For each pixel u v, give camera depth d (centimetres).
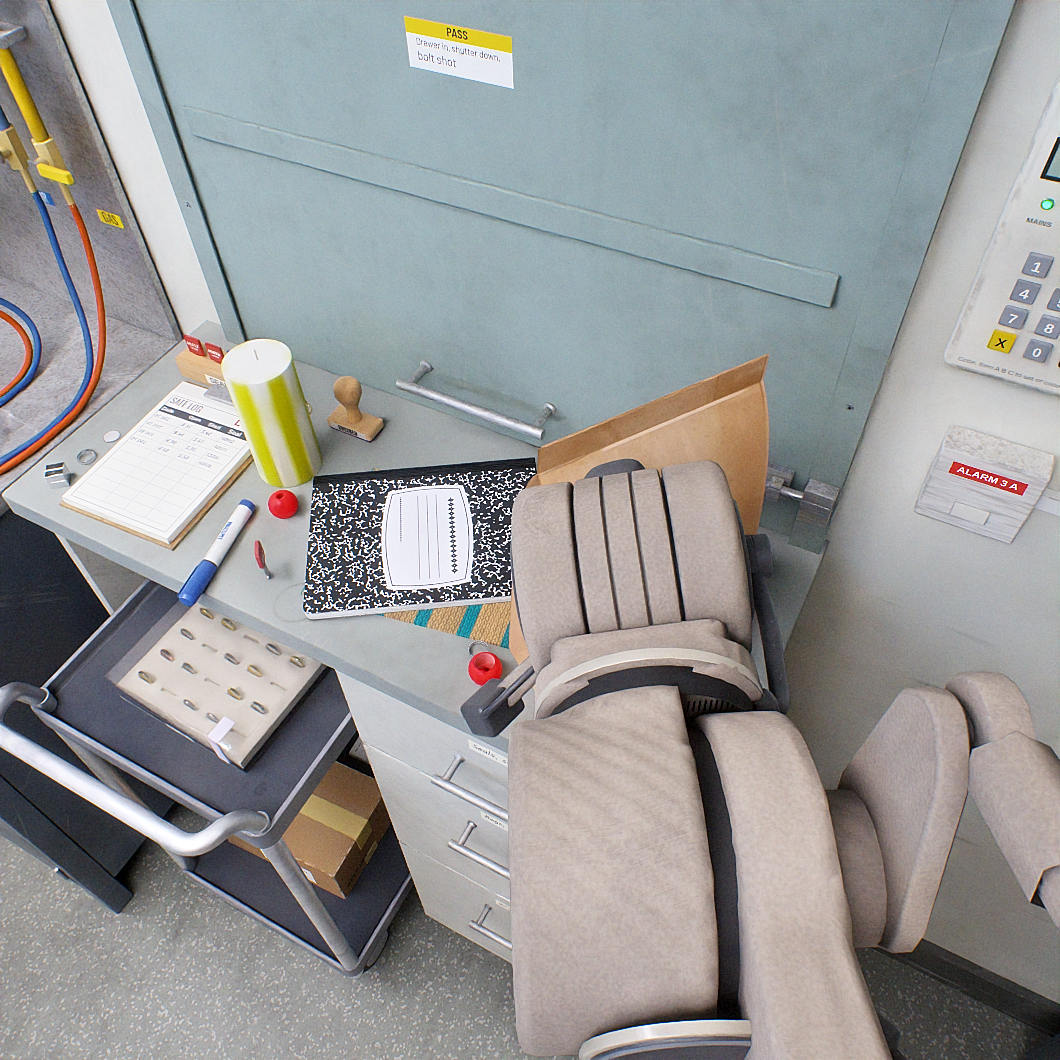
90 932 163.5
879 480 86.6
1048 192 59.4
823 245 70.6
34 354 123.6
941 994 153.1
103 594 120.5
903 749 21.1
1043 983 140.6
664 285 80.5
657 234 76.4
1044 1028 147.7
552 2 67.4
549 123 74.6
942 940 146.7
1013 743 18.7
